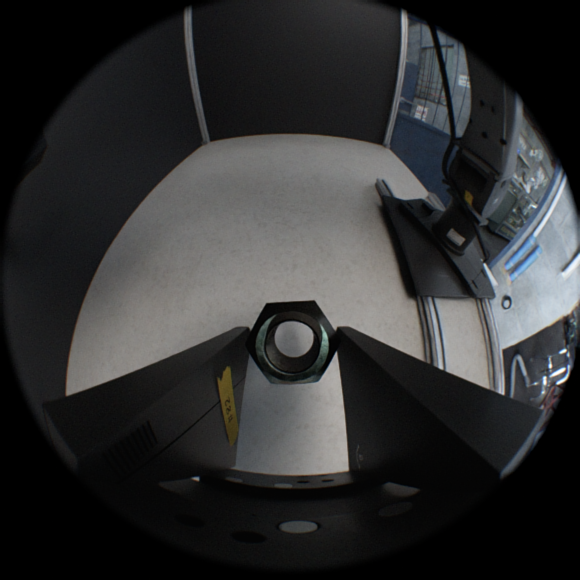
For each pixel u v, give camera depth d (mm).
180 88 266
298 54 242
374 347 56
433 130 776
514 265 535
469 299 185
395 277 206
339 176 335
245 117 468
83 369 124
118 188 240
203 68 253
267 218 261
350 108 412
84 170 128
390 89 302
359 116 432
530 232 351
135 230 270
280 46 212
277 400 141
